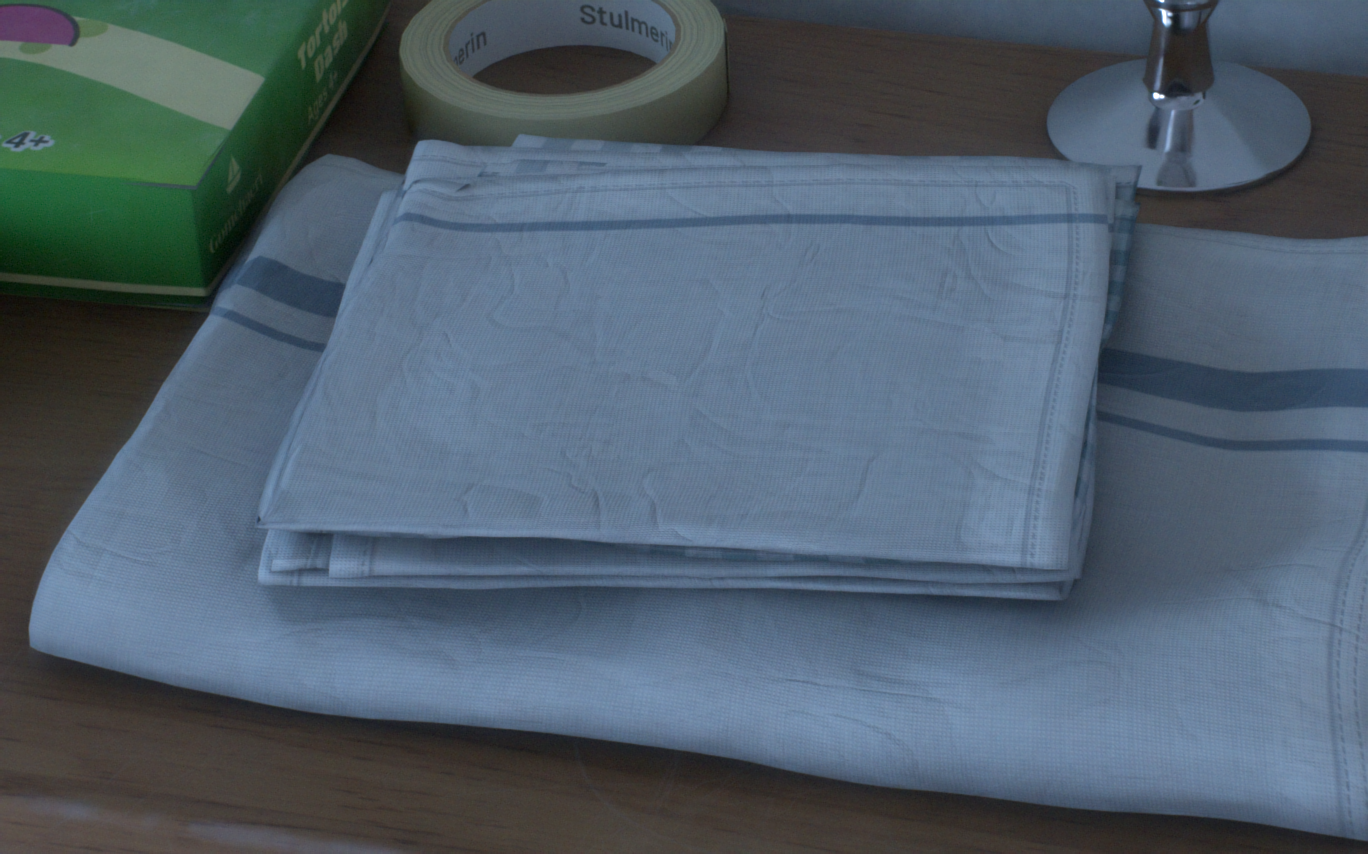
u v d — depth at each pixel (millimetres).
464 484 973
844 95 1252
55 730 977
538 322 1048
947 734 929
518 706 955
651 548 954
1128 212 1100
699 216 1099
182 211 1126
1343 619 943
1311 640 937
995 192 1105
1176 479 1014
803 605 960
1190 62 1200
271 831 940
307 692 970
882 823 933
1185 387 1049
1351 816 911
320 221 1136
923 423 993
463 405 1008
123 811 949
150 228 1131
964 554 936
